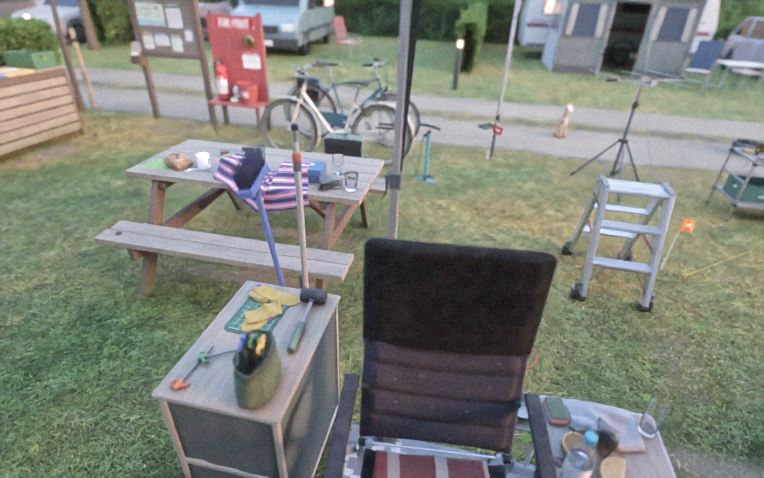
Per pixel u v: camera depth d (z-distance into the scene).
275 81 9.223
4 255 3.205
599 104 8.465
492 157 5.528
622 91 9.696
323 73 10.301
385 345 1.390
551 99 8.713
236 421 1.303
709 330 2.772
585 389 2.317
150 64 10.532
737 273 3.350
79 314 2.672
